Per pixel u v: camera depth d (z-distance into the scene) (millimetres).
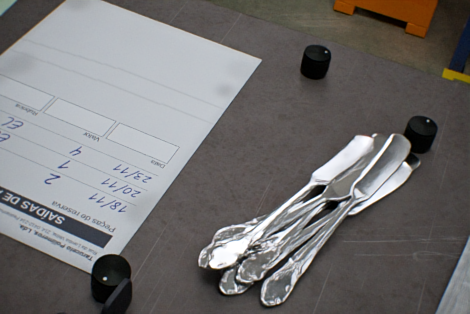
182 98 484
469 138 491
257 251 396
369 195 433
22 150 435
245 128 472
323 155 463
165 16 545
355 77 522
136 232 404
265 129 474
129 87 485
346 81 517
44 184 419
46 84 477
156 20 540
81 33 518
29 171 424
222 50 524
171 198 424
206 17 550
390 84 521
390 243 420
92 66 495
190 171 440
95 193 419
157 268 390
